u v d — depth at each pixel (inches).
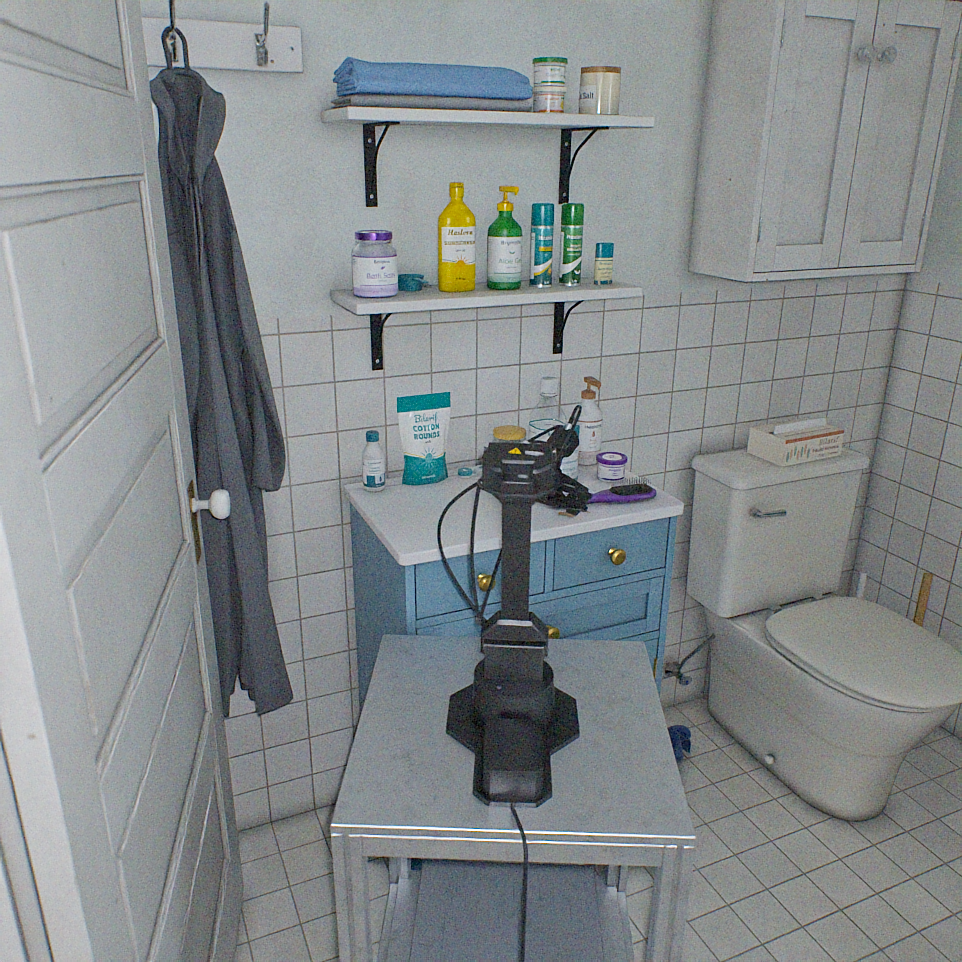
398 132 65.38
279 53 59.61
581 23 68.45
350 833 44.22
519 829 43.64
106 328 40.32
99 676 36.68
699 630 97.09
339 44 61.65
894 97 73.96
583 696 54.77
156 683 45.83
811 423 86.93
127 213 45.37
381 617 68.20
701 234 77.88
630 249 77.11
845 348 92.04
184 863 50.59
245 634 66.29
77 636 34.37
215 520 63.23
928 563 94.73
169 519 52.05
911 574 97.02
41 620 29.66
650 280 79.06
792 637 80.42
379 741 50.39
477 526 64.03
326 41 61.23
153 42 56.34
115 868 37.25
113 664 38.83
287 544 72.79
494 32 65.87
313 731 80.10
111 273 41.66
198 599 59.09
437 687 55.57
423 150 66.60
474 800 45.83
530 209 71.88
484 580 62.11
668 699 98.74
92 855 33.89
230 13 58.22
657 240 77.96
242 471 63.05
